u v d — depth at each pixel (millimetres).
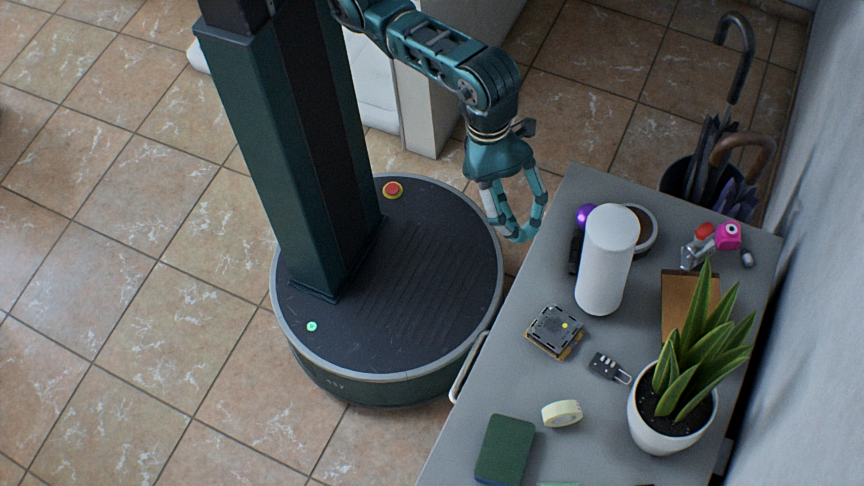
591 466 1174
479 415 1226
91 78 2680
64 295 2271
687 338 1009
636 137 2382
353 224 1861
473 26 2280
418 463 1969
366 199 1879
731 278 1301
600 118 2424
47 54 2765
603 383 1234
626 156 2352
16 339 2212
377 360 1837
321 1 1373
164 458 2016
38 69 2732
